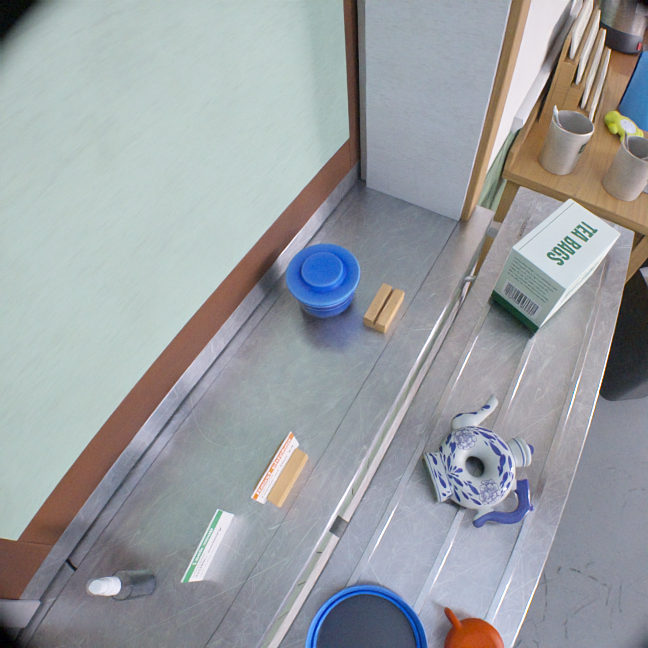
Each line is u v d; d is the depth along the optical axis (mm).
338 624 548
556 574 1206
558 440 660
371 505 635
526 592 553
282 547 517
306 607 567
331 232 792
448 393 717
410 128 679
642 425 1421
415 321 677
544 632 1124
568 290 664
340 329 679
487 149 638
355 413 603
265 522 535
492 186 1019
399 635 536
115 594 424
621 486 1321
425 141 683
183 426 611
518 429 678
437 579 574
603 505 1297
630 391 1354
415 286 713
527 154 1063
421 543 602
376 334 669
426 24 523
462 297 1632
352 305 701
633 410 1454
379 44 585
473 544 595
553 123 933
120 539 531
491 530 602
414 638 533
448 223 783
